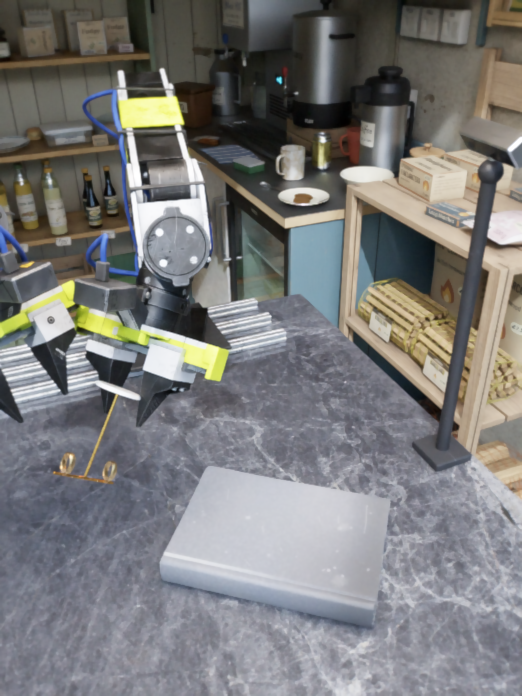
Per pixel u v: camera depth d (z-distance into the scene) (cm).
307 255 185.2
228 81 283.7
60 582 72.8
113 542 77.7
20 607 70.1
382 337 179.8
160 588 71.9
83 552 76.5
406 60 208.1
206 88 266.7
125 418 98.8
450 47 187.8
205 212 61.8
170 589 71.8
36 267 55.0
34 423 98.1
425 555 75.3
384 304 182.4
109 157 297.0
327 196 186.0
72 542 77.8
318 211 179.7
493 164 68.1
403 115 192.4
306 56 212.5
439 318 172.2
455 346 80.6
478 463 88.8
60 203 270.0
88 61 246.1
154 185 60.7
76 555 76.1
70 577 73.4
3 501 84.0
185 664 64.1
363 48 229.1
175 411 100.1
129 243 321.3
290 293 189.5
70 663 64.4
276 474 87.5
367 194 166.9
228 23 243.7
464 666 63.5
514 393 156.1
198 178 61.9
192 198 64.7
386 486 85.2
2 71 263.4
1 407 61.5
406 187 169.8
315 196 188.8
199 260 58.8
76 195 299.5
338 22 205.6
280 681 62.5
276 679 62.6
